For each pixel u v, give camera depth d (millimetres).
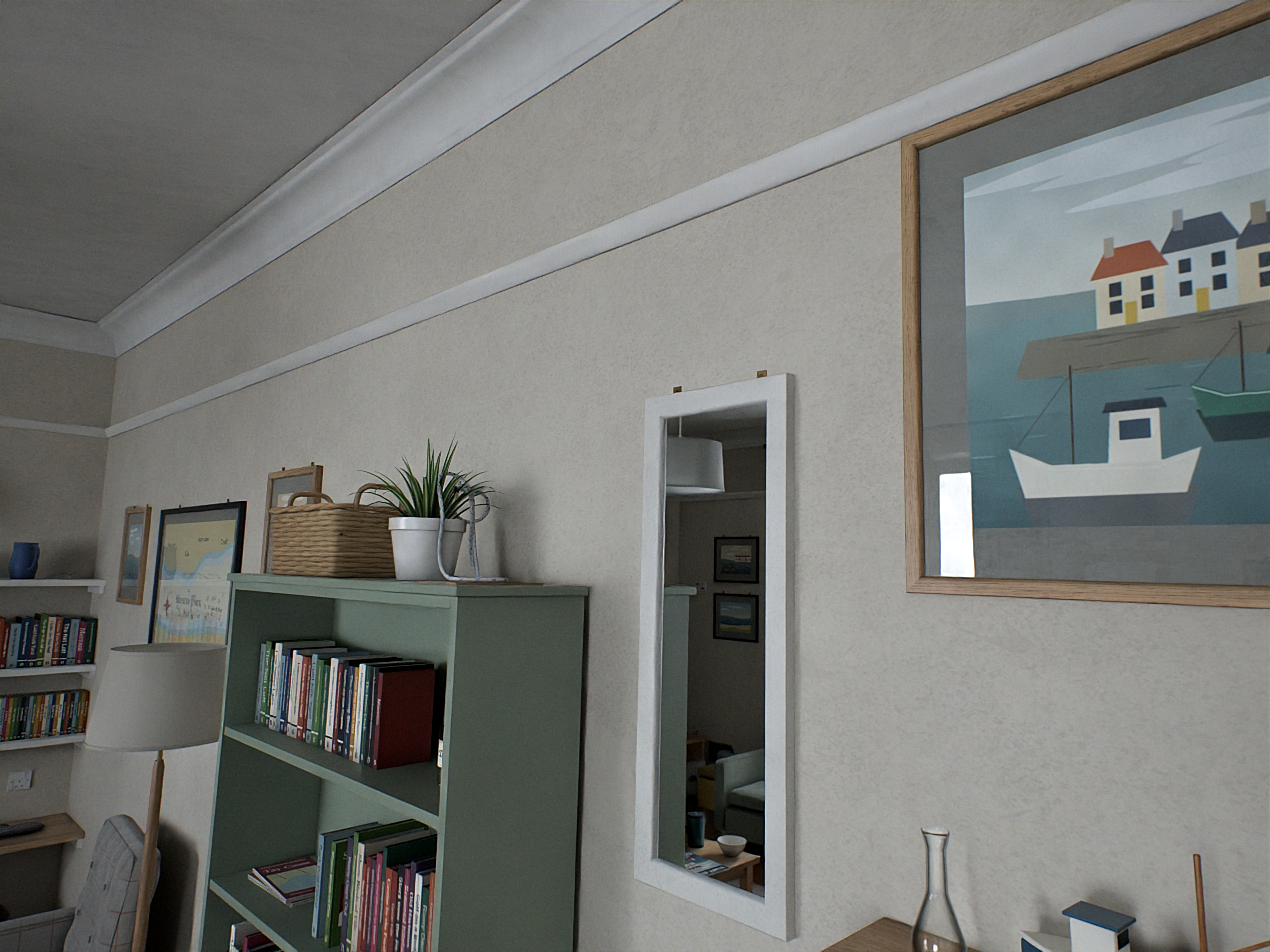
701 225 1416
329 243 2539
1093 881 899
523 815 1377
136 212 2829
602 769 1452
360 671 1663
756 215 1331
